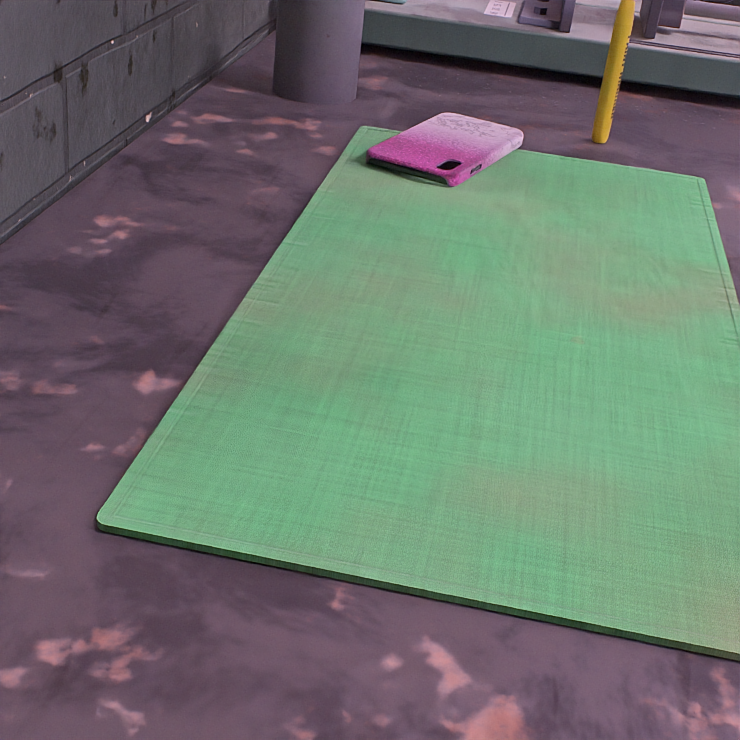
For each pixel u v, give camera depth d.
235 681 0.381
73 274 0.649
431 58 1.210
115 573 0.424
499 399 0.561
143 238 0.705
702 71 1.131
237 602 0.416
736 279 0.743
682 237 0.790
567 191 0.854
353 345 0.597
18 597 0.407
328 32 0.979
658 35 1.190
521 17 1.168
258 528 0.450
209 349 0.577
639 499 0.495
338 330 0.611
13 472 0.474
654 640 0.417
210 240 0.713
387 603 0.424
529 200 0.827
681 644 0.416
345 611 0.418
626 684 0.399
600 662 0.407
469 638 0.411
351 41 0.996
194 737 0.358
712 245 0.782
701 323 0.666
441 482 0.491
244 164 0.847
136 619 0.403
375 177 0.838
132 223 0.725
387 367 0.579
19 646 0.385
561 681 0.397
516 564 0.446
